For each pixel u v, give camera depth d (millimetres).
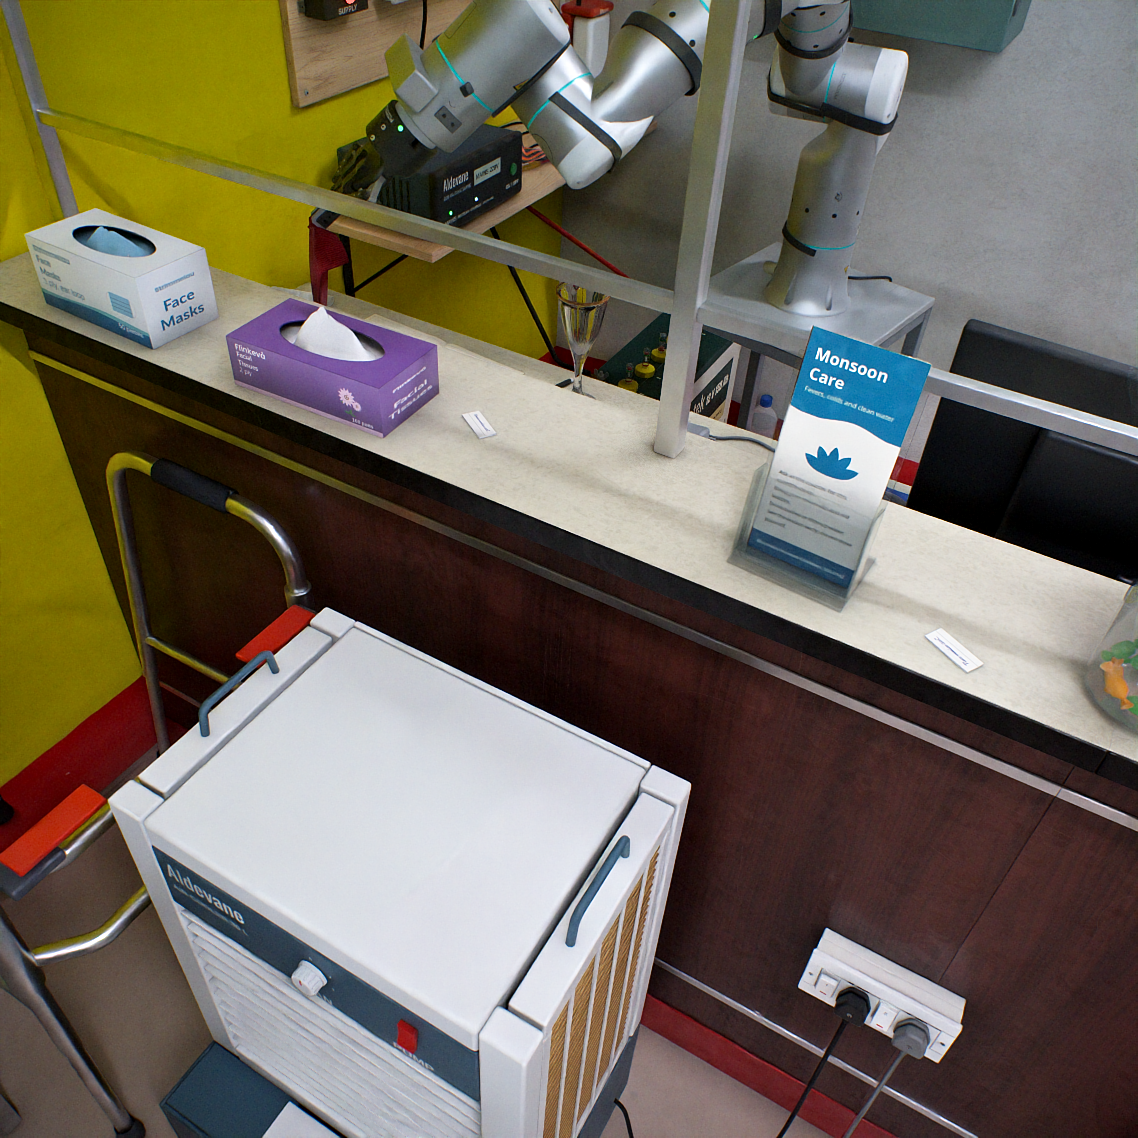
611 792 949
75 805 1017
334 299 1760
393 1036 879
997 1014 1117
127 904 1148
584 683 1159
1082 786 877
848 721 978
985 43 1731
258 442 1219
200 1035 1534
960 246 2140
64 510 1547
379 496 1156
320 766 955
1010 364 938
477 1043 789
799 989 1295
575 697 1184
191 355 1132
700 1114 1482
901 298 1841
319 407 1045
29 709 1633
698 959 1383
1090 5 1793
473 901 857
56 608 1605
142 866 979
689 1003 1468
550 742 990
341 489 1181
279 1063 1163
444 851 892
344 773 951
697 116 808
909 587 889
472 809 927
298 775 946
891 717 942
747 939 1291
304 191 1078
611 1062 1223
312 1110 1201
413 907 850
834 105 1560
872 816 1037
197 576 1495
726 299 1805
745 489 989
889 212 2175
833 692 962
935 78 1984
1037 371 927
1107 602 887
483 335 2474
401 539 1182
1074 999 1039
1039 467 959
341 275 1918
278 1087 1223
